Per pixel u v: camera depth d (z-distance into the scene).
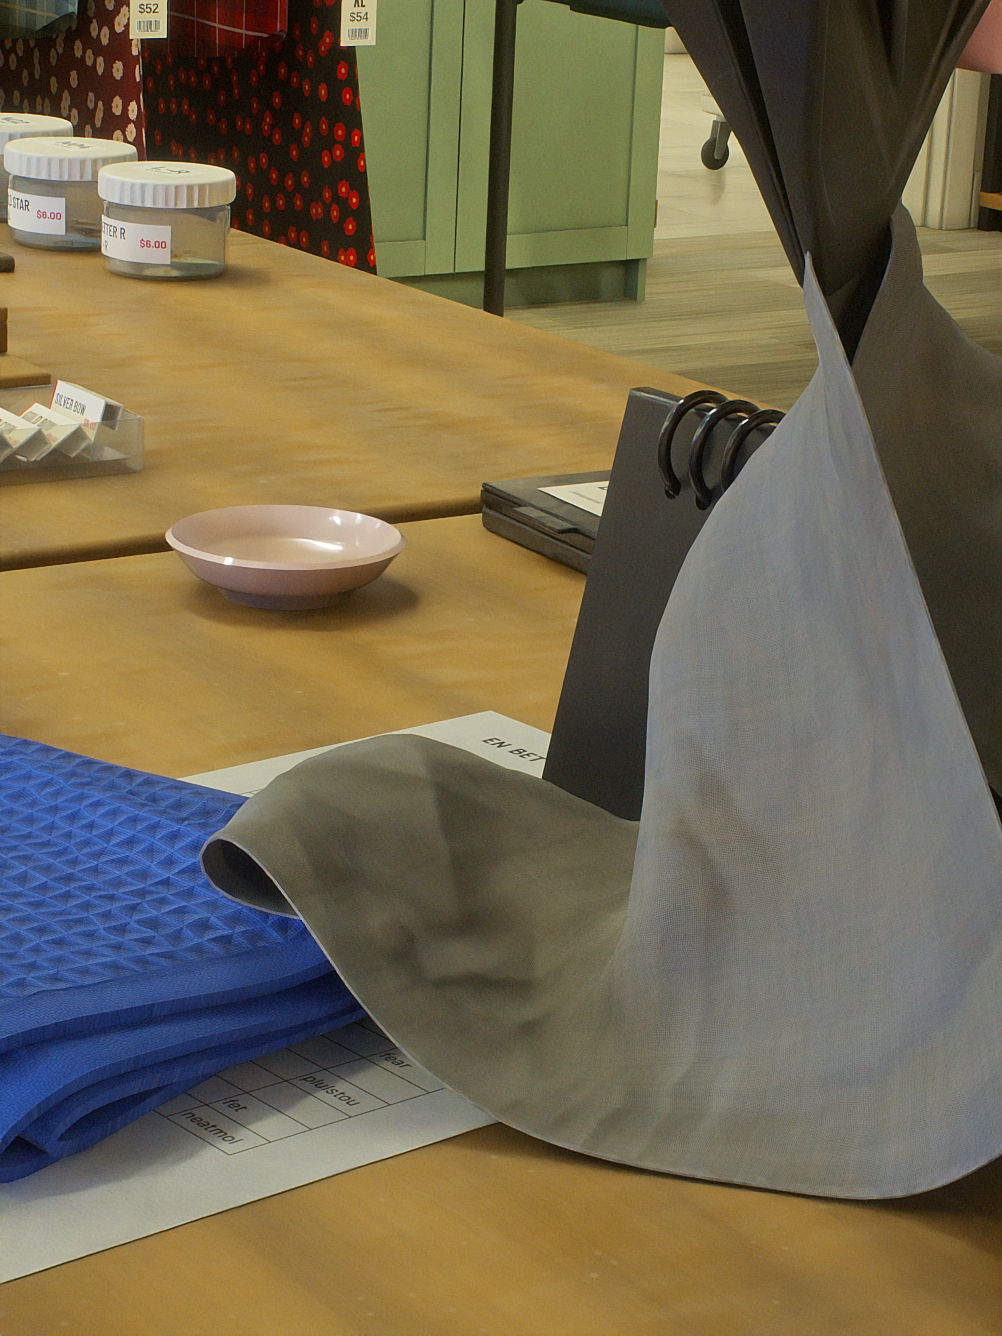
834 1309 0.490
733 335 5.847
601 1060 0.566
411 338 1.158
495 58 3.999
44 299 1.194
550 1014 0.583
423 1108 0.550
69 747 0.719
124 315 1.173
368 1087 0.557
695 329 5.884
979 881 0.520
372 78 5.665
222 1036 0.543
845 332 0.607
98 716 0.741
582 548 0.869
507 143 4.026
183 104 3.846
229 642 0.799
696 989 0.567
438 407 1.055
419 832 0.602
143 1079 0.528
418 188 5.774
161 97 3.892
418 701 0.761
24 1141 0.523
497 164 4.030
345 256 3.609
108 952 0.552
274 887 0.572
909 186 7.083
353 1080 0.559
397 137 5.723
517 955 0.594
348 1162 0.529
